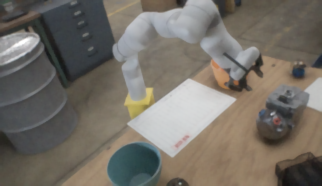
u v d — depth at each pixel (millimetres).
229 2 3908
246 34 3372
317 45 2874
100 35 3216
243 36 3343
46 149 2297
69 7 2828
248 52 639
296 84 1197
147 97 1412
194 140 1036
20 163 2231
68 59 3008
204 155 969
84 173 1002
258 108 1116
